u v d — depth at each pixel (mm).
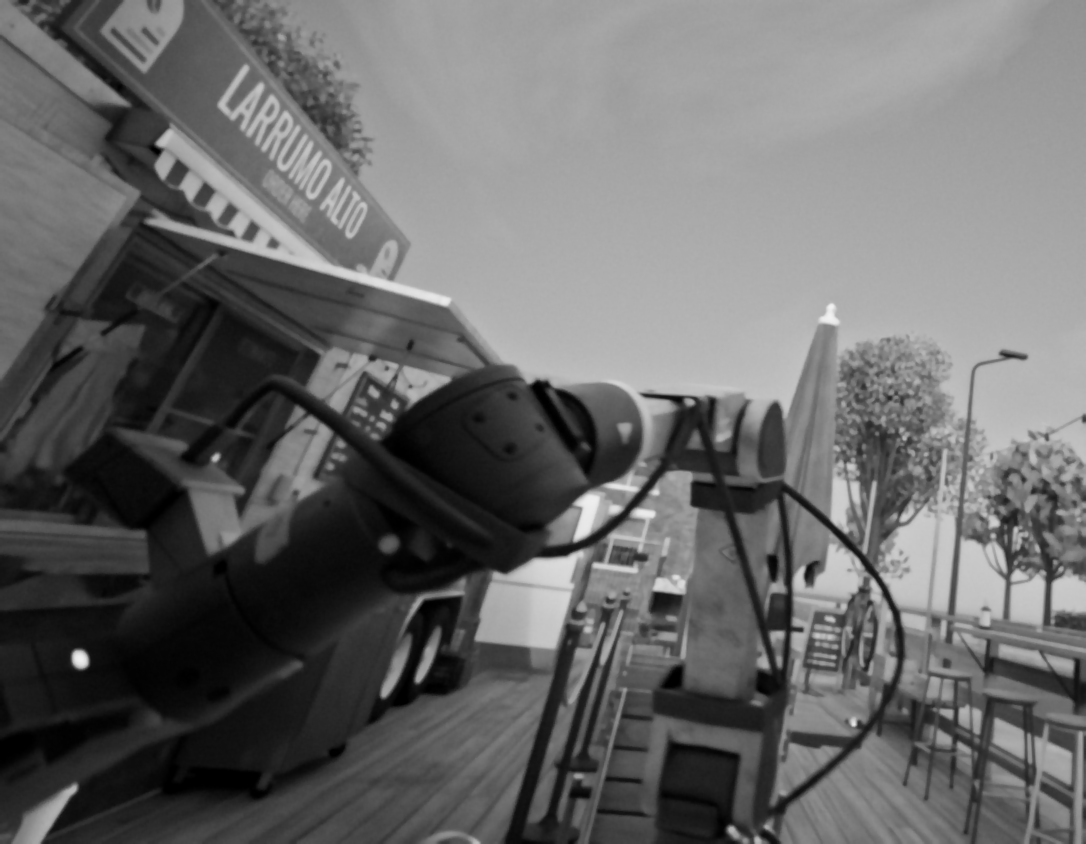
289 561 299
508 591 8099
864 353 17557
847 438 18026
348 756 4214
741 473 561
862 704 8901
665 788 591
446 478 322
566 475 340
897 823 4347
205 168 2511
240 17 10457
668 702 603
